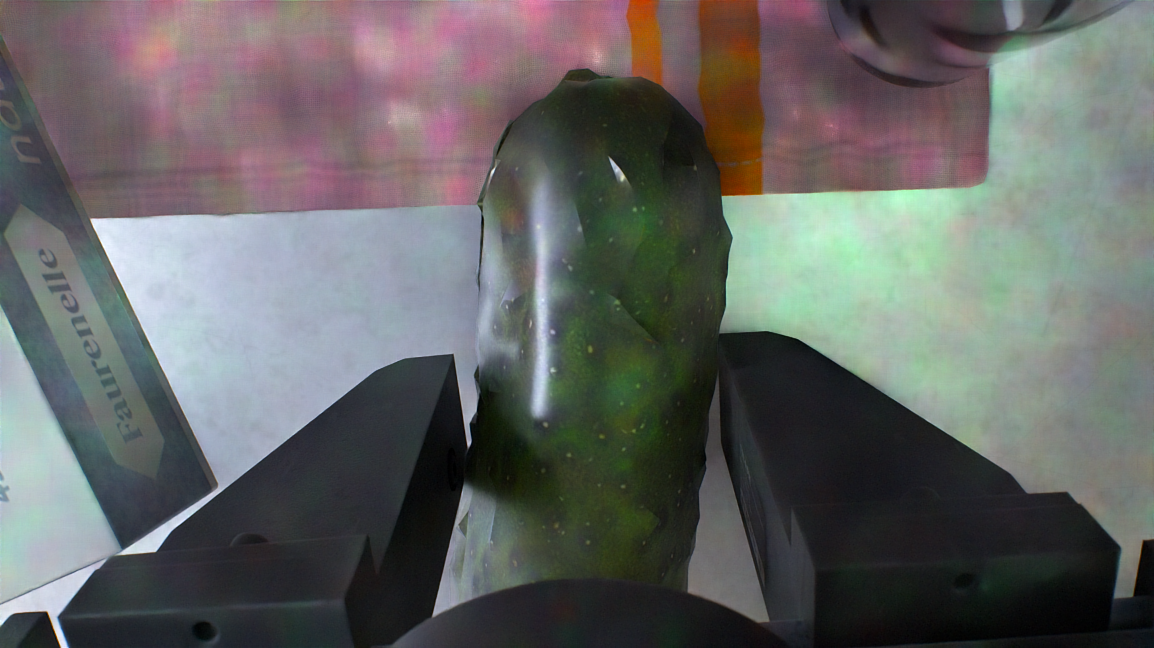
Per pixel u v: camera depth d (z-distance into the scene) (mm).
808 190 197
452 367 180
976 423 201
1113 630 106
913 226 198
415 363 180
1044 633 103
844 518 109
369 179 202
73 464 167
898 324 200
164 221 206
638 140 156
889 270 199
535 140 160
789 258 200
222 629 104
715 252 168
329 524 129
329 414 162
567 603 84
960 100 194
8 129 189
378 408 163
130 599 106
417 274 204
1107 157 194
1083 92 193
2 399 166
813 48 194
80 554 169
